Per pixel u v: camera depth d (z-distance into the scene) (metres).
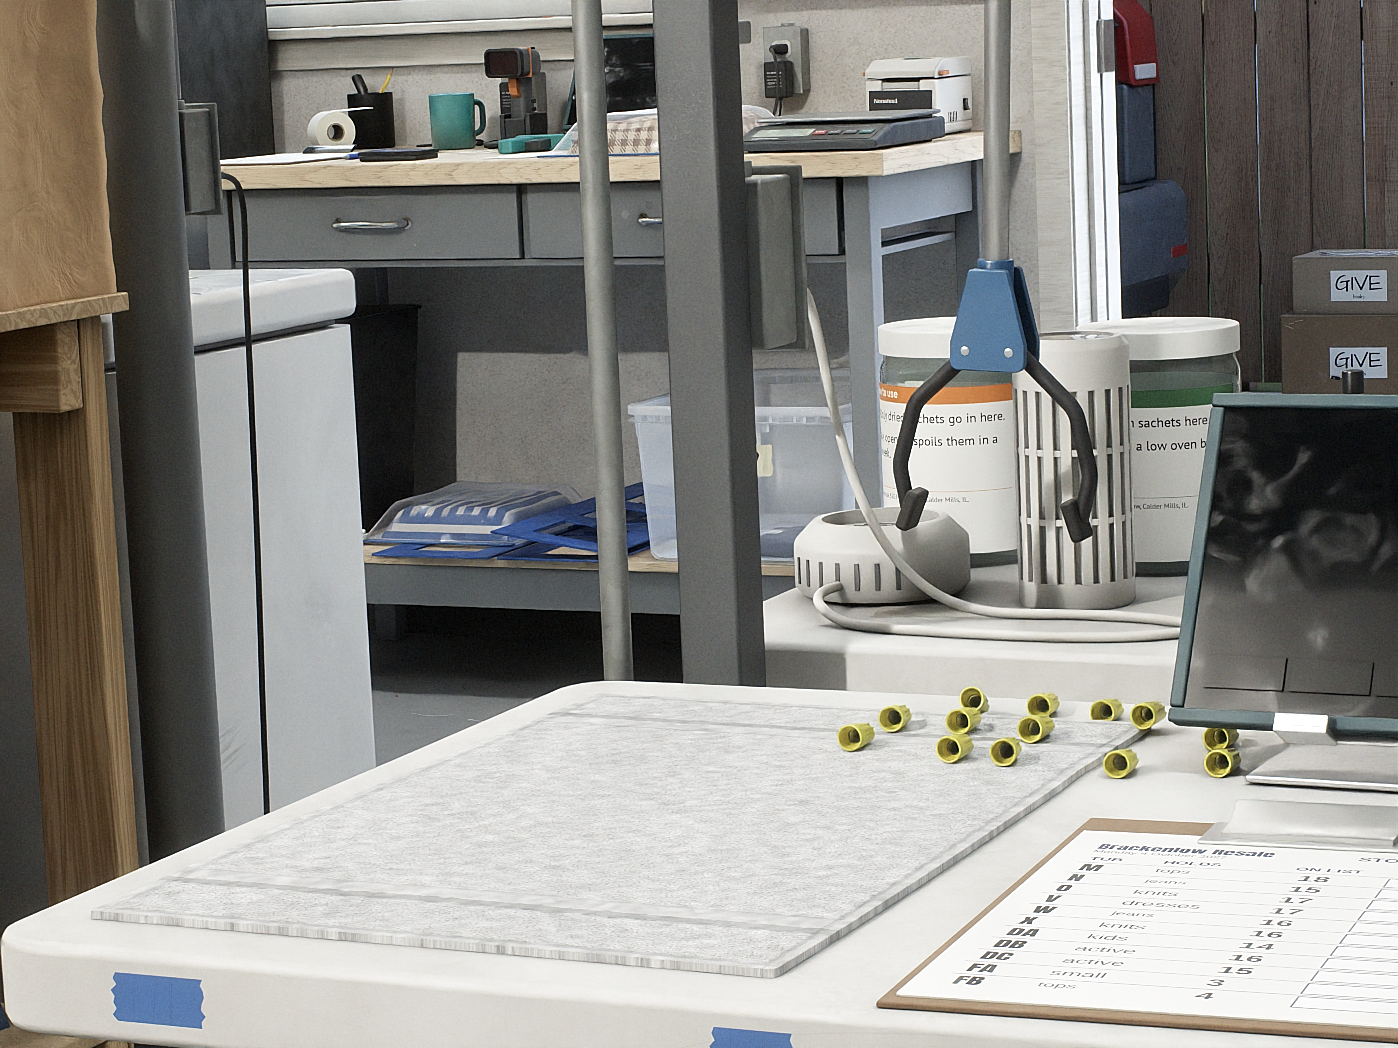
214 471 3.824
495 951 1.513
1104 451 2.257
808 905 1.555
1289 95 9.525
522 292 6.355
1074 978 1.421
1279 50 9.517
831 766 1.832
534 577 5.787
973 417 2.442
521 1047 1.468
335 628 4.063
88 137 3.436
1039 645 2.162
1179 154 9.677
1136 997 1.391
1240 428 1.838
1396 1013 1.354
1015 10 5.886
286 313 3.952
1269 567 1.805
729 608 2.134
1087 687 2.131
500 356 6.393
